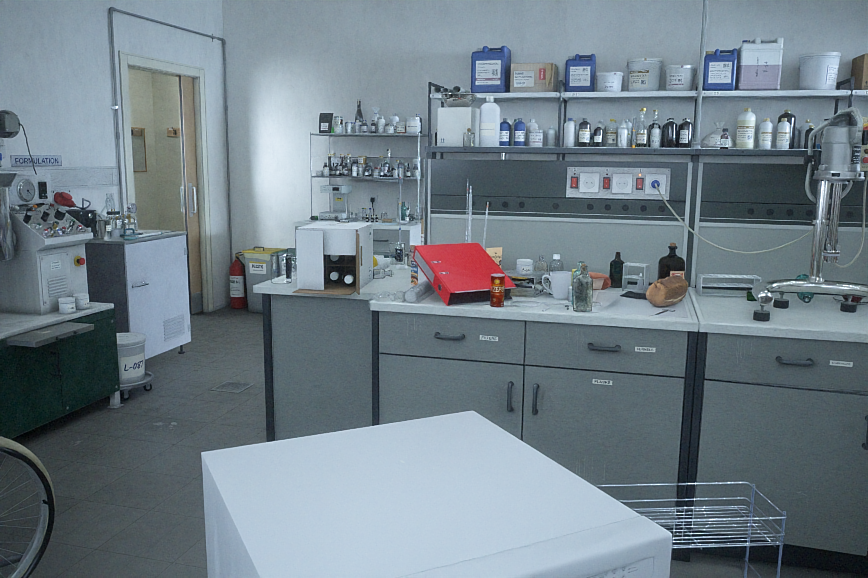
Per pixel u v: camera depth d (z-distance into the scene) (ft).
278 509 4.072
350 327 10.485
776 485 8.561
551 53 20.619
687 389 8.704
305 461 4.716
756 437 8.549
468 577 3.439
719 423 8.659
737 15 19.272
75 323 12.789
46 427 13.236
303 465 4.655
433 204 11.577
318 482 4.415
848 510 8.349
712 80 18.360
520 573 3.480
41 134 16.288
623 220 10.875
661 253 10.829
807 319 8.716
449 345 9.372
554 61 20.633
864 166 8.886
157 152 29.251
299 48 22.466
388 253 13.832
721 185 10.460
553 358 9.056
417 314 9.414
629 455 9.009
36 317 12.792
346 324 10.494
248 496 4.222
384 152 22.311
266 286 10.515
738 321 8.568
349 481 4.434
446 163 11.420
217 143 23.084
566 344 8.987
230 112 23.388
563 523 3.951
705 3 10.249
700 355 8.603
